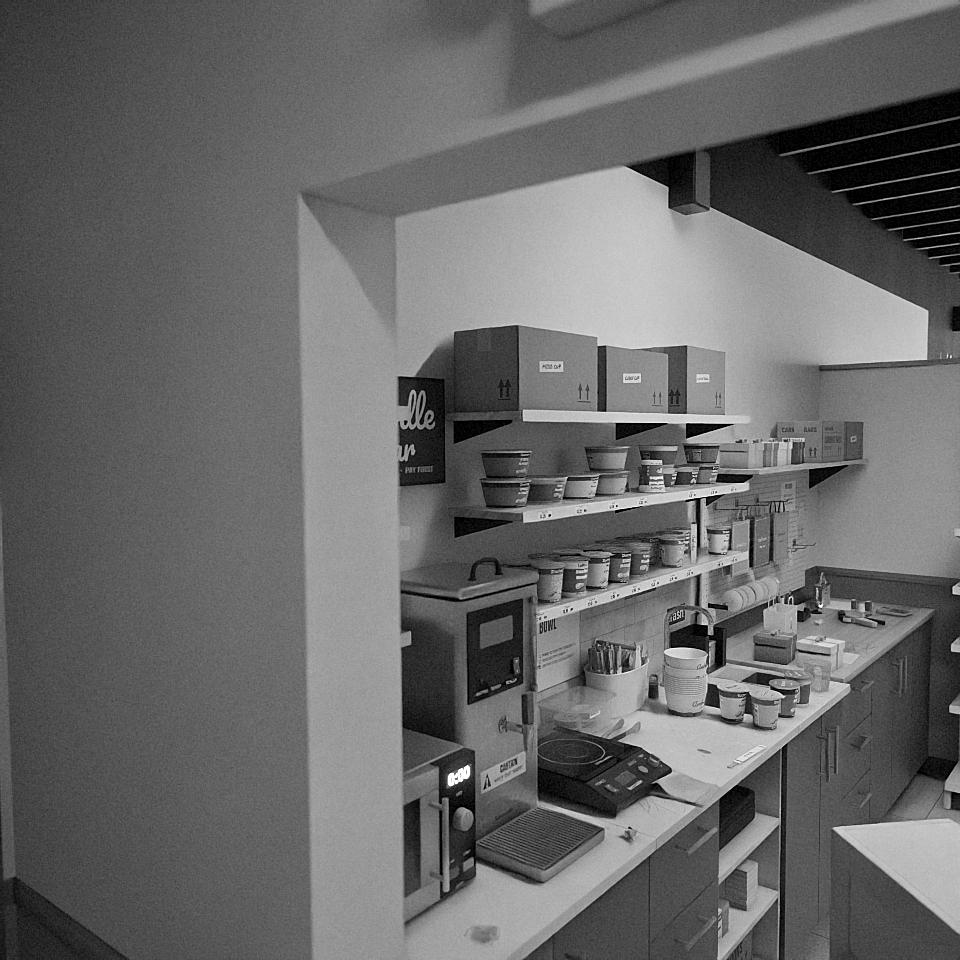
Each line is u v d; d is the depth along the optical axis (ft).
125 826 4.095
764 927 9.125
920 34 1.889
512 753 6.584
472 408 7.504
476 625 6.164
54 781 4.548
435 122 2.644
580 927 5.793
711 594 12.021
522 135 2.507
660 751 8.213
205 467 3.520
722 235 12.213
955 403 14.416
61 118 4.119
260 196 3.201
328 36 2.924
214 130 3.358
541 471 8.903
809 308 15.202
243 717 3.445
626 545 9.072
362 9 2.815
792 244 14.424
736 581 12.705
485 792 6.336
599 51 2.273
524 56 2.424
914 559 14.940
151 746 3.906
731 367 12.624
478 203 7.955
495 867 6.045
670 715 9.251
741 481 11.434
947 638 14.680
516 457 7.436
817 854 9.809
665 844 6.757
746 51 2.028
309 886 3.235
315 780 3.230
